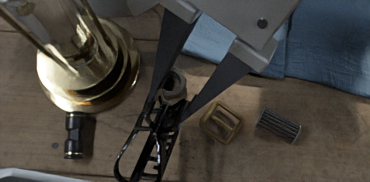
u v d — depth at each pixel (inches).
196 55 14.85
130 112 14.68
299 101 14.67
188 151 14.16
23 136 14.47
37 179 12.64
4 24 15.99
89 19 14.14
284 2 7.13
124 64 14.21
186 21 8.73
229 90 14.87
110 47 13.76
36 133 14.50
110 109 14.73
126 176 13.94
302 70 14.84
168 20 9.17
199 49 14.78
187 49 14.77
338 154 14.01
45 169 14.07
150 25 15.83
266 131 13.78
